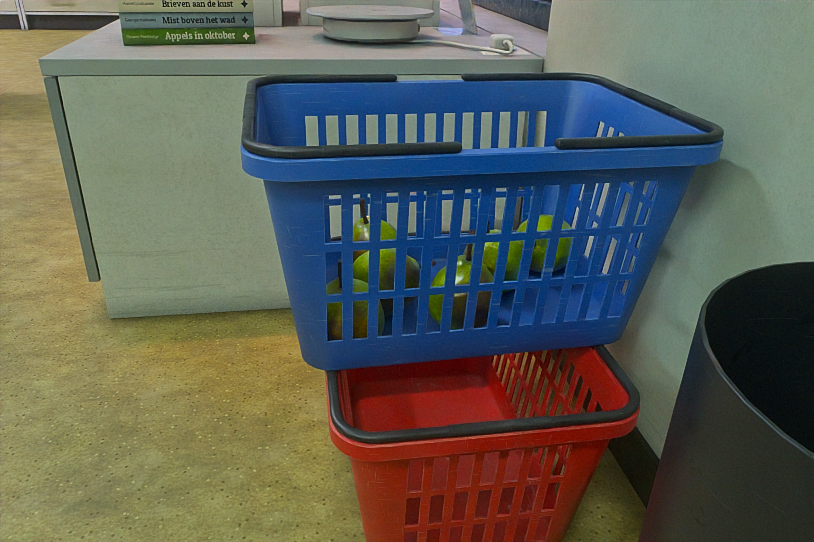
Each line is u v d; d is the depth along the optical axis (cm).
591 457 63.3
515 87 79.5
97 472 82.8
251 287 117.4
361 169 50.5
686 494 26.6
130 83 98.4
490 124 110.8
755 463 22.3
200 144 104.3
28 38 405.4
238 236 112.5
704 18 64.9
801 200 53.5
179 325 114.2
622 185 72.1
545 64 106.9
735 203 61.7
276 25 134.9
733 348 34.0
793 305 33.9
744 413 22.6
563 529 70.0
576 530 76.6
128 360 104.5
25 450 85.9
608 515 78.8
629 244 70.3
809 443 37.9
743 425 22.7
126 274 112.3
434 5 140.2
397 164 50.9
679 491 27.2
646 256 63.0
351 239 55.4
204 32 110.1
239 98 102.0
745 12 59.0
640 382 81.3
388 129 108.2
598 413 59.0
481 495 80.5
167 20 107.8
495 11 173.8
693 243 68.7
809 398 36.6
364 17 109.6
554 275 82.5
